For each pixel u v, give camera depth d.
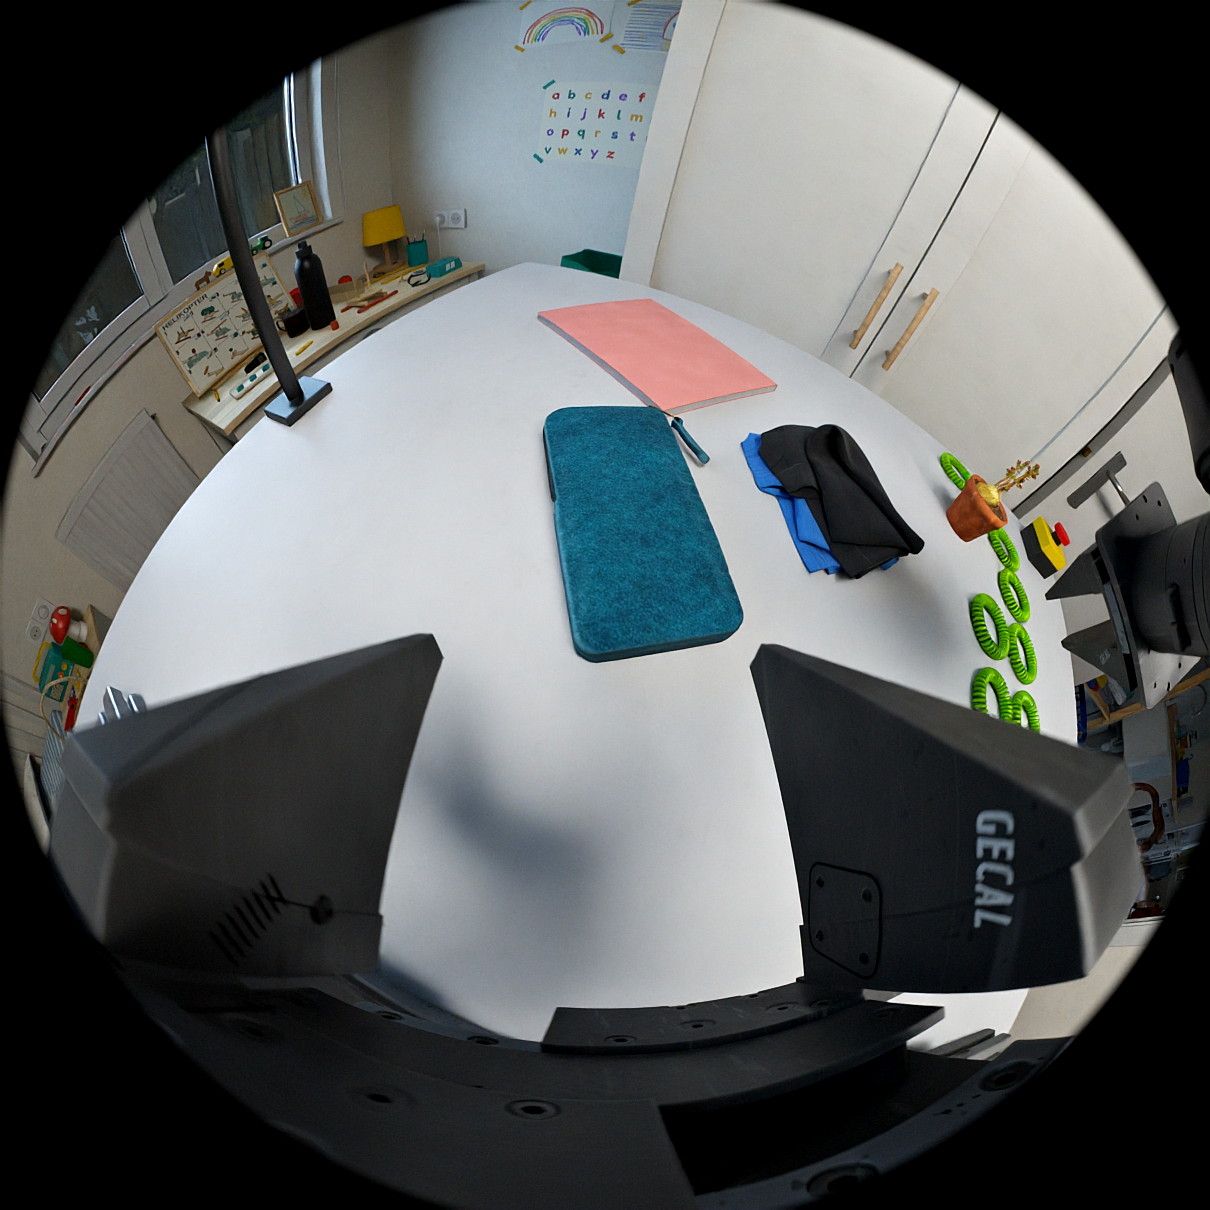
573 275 0.438
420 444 0.247
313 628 0.180
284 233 0.500
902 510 0.310
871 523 0.245
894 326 0.376
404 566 0.206
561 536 0.207
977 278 0.227
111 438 0.302
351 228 0.686
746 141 0.226
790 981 0.134
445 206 0.758
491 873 0.148
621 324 0.349
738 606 0.205
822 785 0.064
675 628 0.191
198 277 0.324
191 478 0.671
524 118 0.430
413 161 0.560
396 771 0.073
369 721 0.064
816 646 0.226
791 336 0.493
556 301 0.381
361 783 0.058
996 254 0.173
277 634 0.173
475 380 0.287
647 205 0.373
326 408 0.255
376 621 0.189
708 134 0.233
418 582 0.203
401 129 0.411
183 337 0.366
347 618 0.186
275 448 0.229
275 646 0.170
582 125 0.449
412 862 0.142
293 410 0.235
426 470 0.237
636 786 0.177
